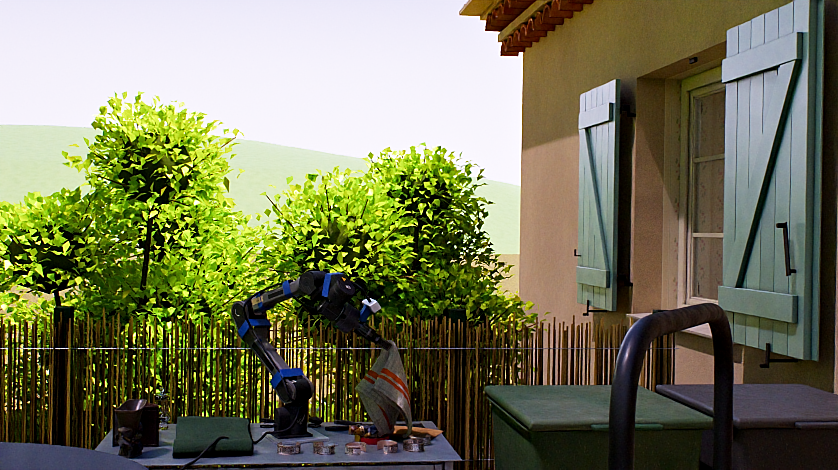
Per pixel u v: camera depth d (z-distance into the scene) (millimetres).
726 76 3698
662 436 2516
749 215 3503
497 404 2830
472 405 3113
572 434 2482
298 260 3407
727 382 1522
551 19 6280
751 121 3539
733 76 3641
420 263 3659
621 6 5223
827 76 3237
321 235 3230
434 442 2735
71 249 3241
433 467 2538
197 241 3677
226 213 3702
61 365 2944
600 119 5153
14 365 2929
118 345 2957
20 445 1422
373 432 2736
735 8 3904
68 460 1337
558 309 6306
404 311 3572
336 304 2654
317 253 3348
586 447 2489
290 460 2495
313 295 2695
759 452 2555
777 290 3335
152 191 3271
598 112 5188
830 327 3195
